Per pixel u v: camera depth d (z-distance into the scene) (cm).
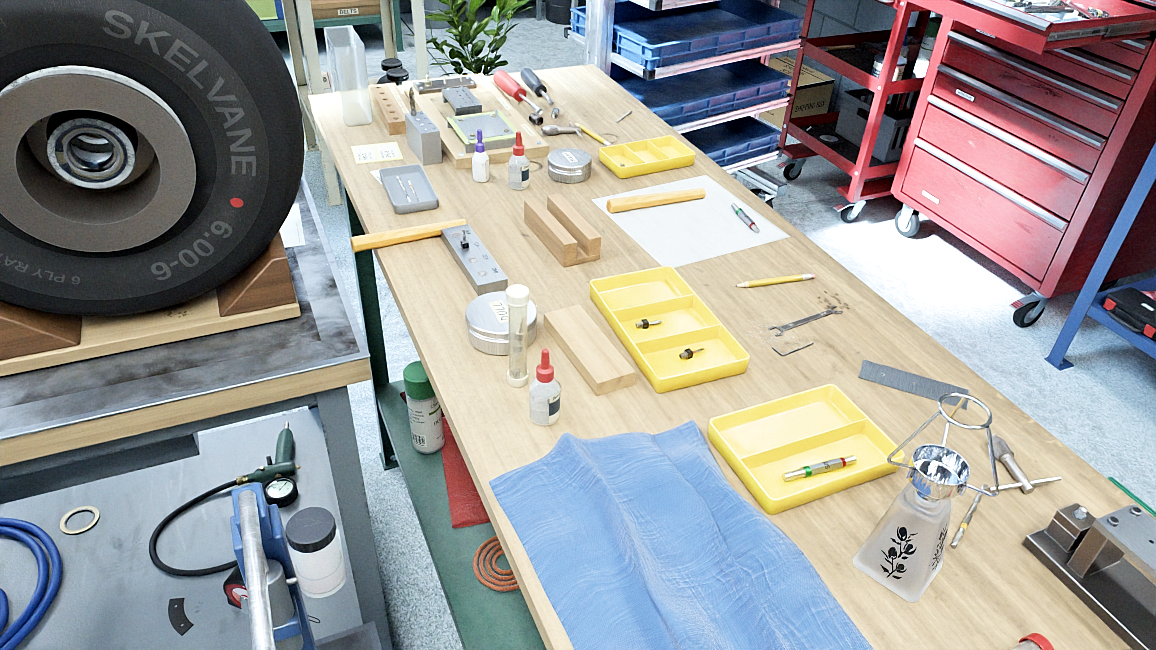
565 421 79.9
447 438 168.6
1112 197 217.2
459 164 121.8
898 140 286.5
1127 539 62.3
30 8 74.0
